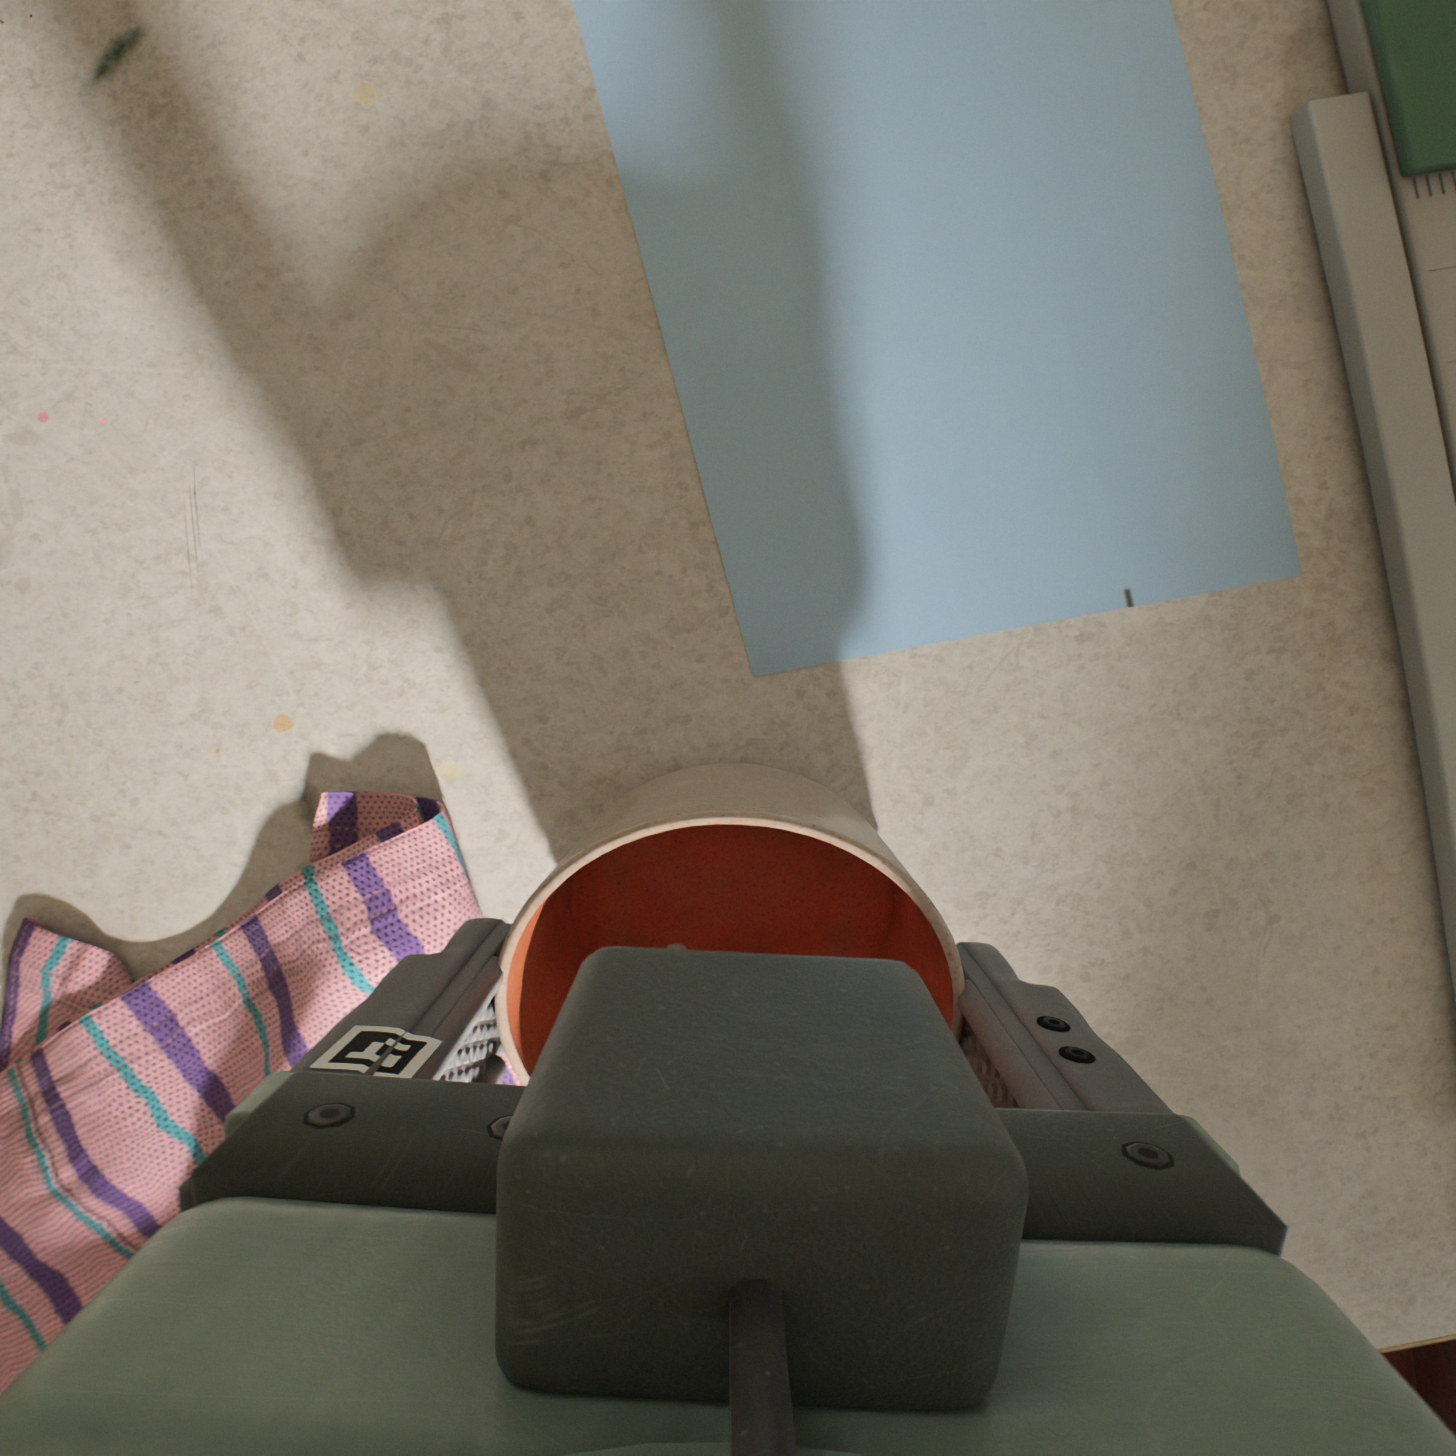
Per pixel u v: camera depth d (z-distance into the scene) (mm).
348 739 225
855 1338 51
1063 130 204
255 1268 61
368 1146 79
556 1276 50
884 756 223
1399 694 218
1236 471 212
